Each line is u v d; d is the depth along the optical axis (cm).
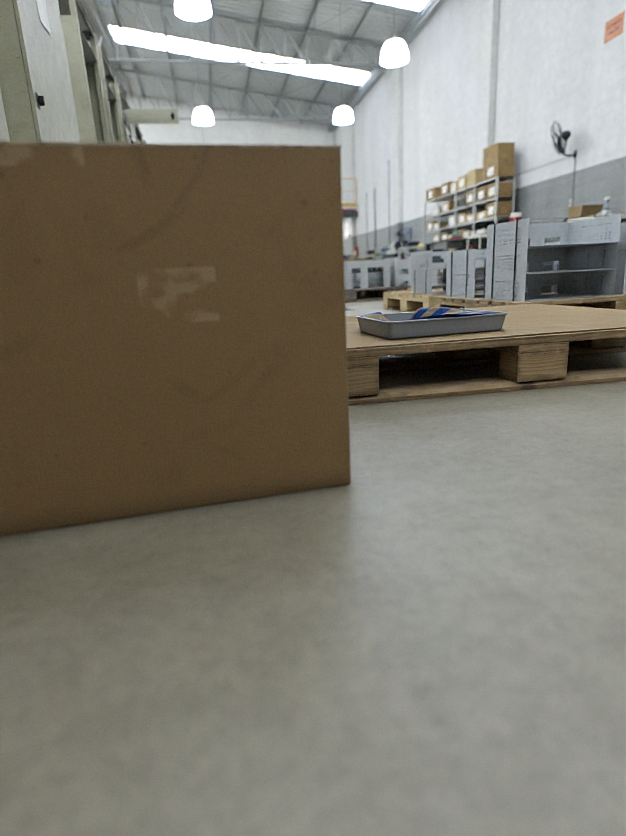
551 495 79.2
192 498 80.4
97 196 67.8
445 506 77.2
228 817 34.6
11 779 38.1
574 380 147.6
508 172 1127.7
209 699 44.1
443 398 140.7
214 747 39.7
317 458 84.0
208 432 78.6
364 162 2186.0
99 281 70.2
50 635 53.3
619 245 279.7
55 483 74.8
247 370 77.8
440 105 1477.5
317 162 73.5
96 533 74.4
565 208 1012.1
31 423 72.2
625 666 45.6
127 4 1613.8
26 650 51.3
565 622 51.4
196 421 77.7
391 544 67.3
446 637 50.0
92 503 76.8
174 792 36.4
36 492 74.5
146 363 74.1
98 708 43.9
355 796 35.5
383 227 2030.3
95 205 68.0
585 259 294.0
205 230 72.0
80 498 76.2
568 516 72.5
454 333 149.4
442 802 34.8
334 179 74.6
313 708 42.7
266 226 73.9
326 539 69.4
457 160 1409.7
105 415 74.4
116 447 75.8
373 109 2019.9
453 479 86.9
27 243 67.1
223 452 79.9
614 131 880.3
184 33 1771.2
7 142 64.1
